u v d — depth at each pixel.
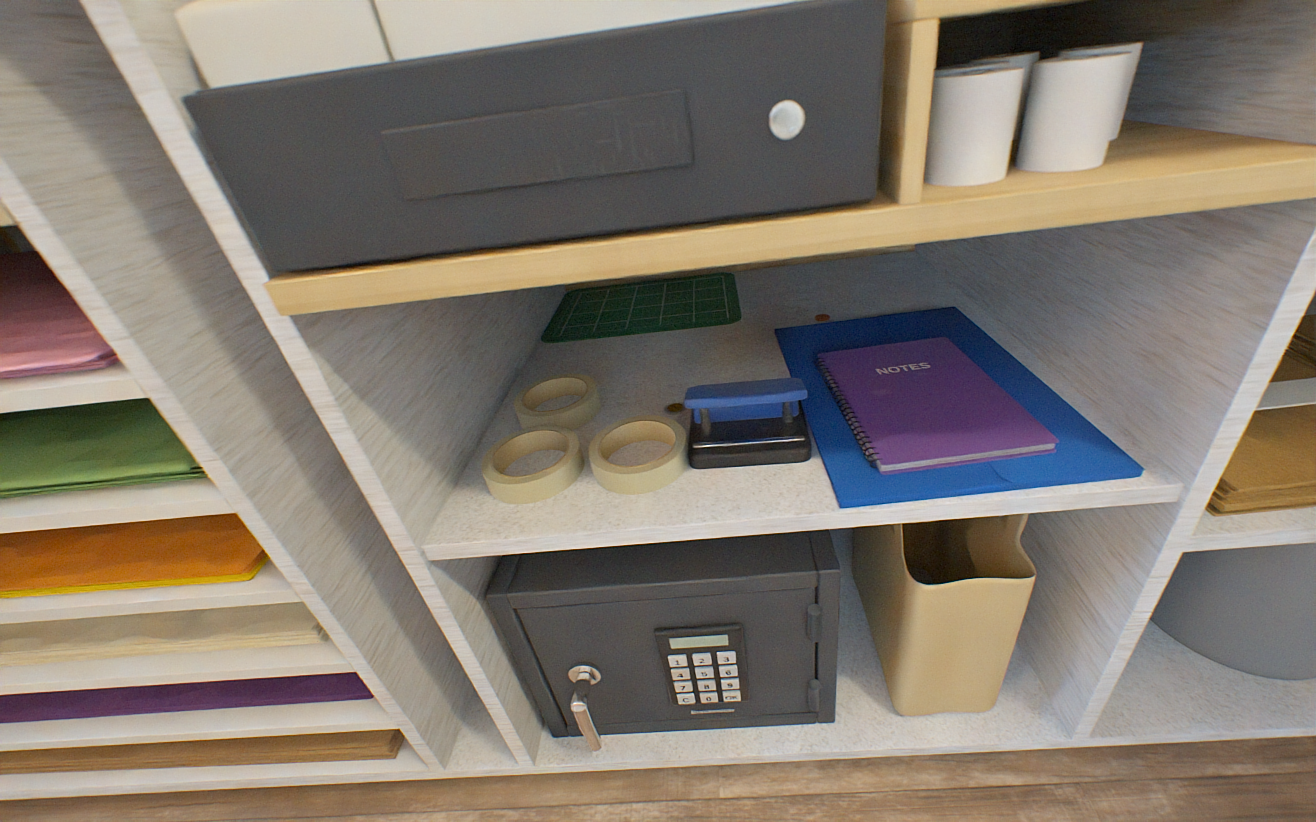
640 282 0.972
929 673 0.605
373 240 0.317
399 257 0.324
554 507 0.491
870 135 0.286
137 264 0.368
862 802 0.664
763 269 0.962
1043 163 0.331
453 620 0.512
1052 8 0.526
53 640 0.590
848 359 0.614
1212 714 0.619
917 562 0.836
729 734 0.663
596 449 0.518
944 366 0.576
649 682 0.620
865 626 0.763
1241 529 0.454
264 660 0.564
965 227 0.309
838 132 0.285
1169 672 0.663
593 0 0.273
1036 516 0.642
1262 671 0.635
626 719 0.662
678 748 0.657
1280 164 0.290
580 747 0.671
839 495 0.450
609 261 0.321
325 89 0.277
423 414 0.493
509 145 0.287
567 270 0.324
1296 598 0.567
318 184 0.301
